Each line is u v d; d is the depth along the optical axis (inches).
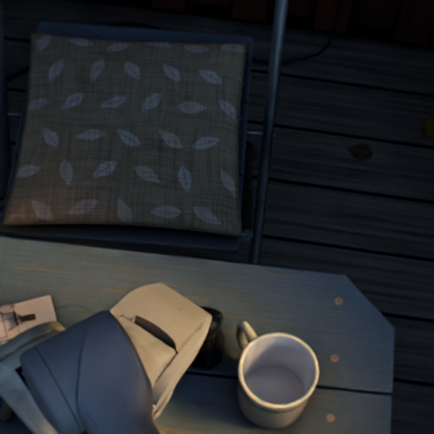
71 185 61.03
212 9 89.88
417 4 84.56
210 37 67.95
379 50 89.90
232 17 89.60
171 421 46.34
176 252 81.06
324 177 84.32
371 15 88.04
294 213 82.84
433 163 85.22
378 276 80.72
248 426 46.35
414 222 82.84
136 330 36.46
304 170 84.54
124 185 61.19
